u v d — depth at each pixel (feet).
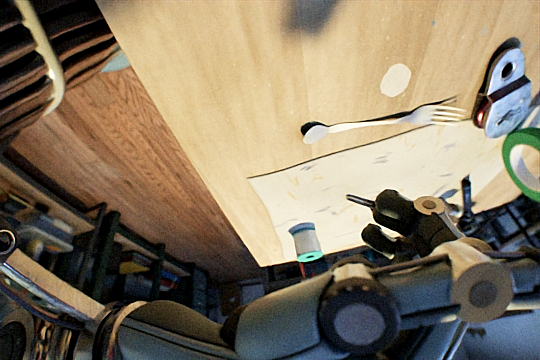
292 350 0.175
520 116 0.599
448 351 0.165
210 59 0.475
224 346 0.215
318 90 0.581
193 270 9.546
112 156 4.024
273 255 1.688
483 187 1.287
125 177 4.575
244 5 0.391
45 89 0.885
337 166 0.866
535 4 0.351
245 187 0.906
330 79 0.556
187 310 0.293
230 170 0.807
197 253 8.825
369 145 0.786
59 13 0.899
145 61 0.449
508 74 0.515
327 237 1.524
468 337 8.480
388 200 0.358
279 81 0.546
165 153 4.206
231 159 0.761
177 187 5.134
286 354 0.175
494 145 0.890
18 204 3.135
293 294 0.213
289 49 0.480
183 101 0.553
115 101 3.119
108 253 4.883
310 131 0.674
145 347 0.228
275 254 1.675
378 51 0.498
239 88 0.548
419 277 0.166
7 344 0.241
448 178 1.093
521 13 0.381
